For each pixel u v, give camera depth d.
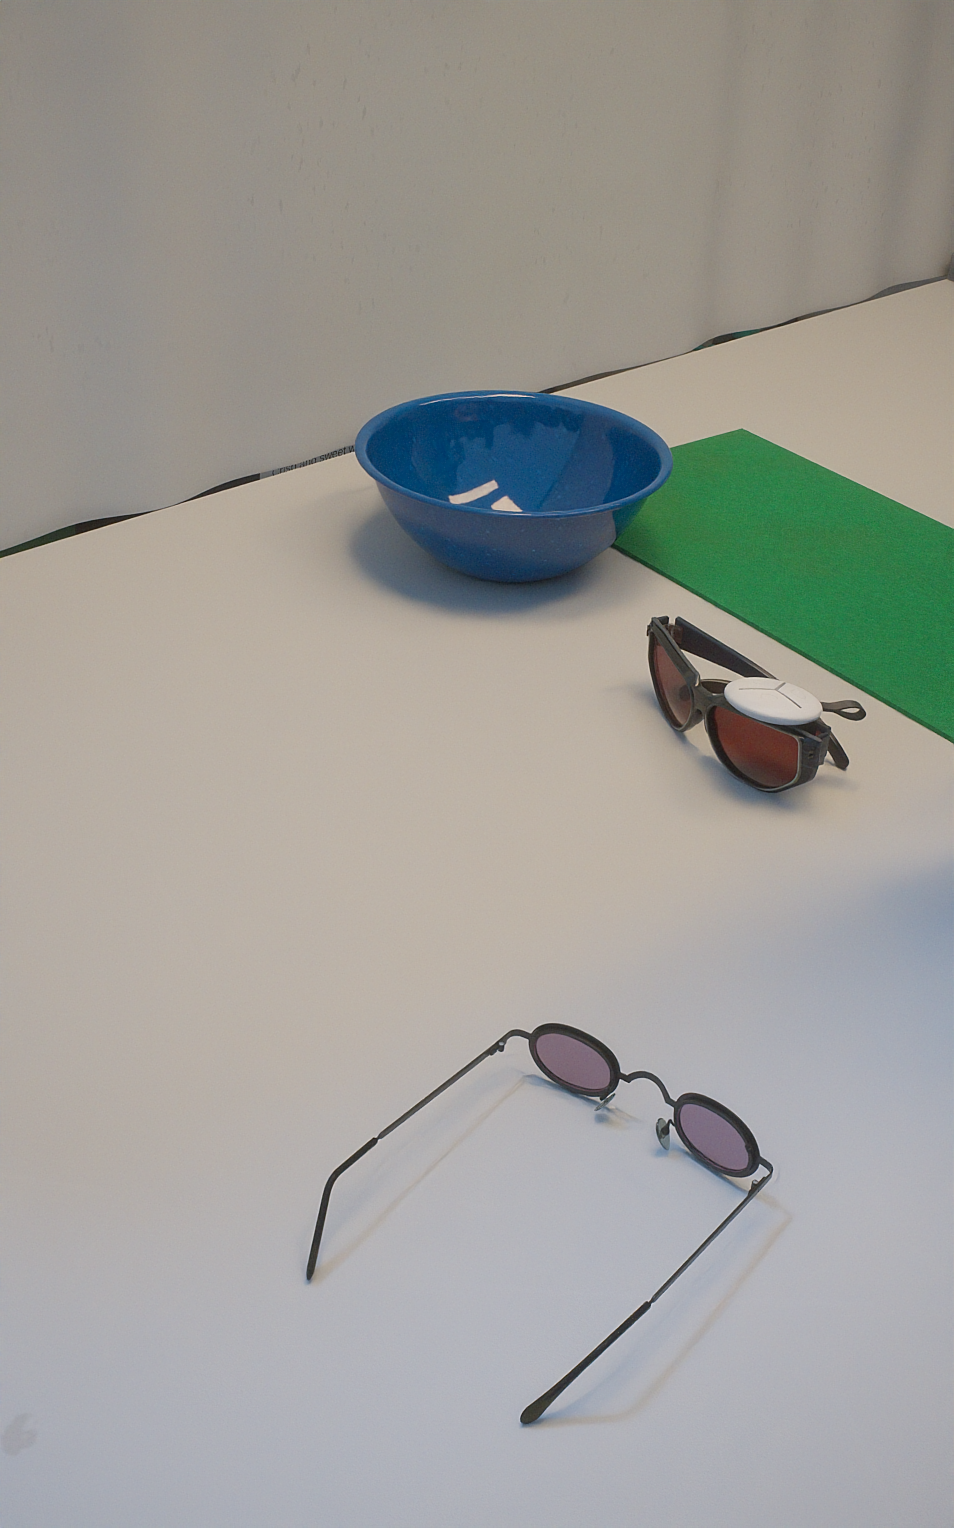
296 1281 0.628
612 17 1.253
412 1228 0.652
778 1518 0.553
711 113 1.358
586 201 1.318
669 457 1.086
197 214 1.094
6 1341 0.600
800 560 1.132
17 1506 0.546
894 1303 0.629
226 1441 0.570
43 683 0.972
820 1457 0.573
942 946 0.806
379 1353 0.603
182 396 1.142
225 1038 0.736
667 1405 0.589
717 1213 0.664
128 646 1.011
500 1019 0.753
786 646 1.041
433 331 1.265
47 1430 0.571
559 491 1.165
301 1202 0.660
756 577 1.109
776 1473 0.568
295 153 1.121
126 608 1.049
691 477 1.237
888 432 1.334
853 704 0.891
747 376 1.423
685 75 1.320
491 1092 0.715
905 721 0.974
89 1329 0.606
